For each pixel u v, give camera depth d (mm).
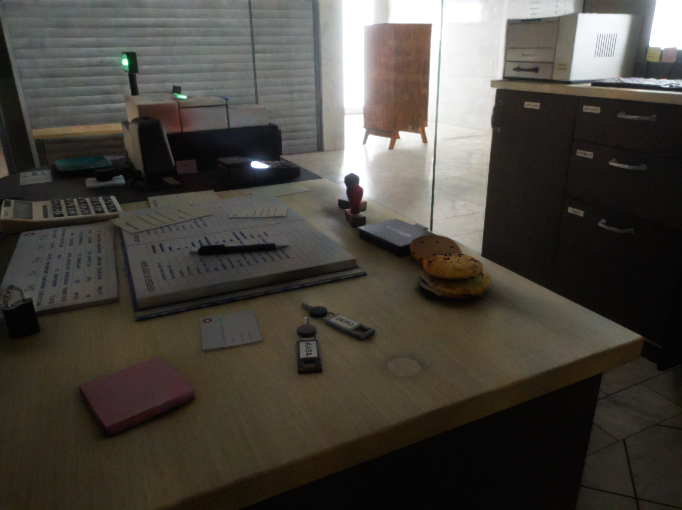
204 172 1343
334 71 5402
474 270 639
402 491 503
